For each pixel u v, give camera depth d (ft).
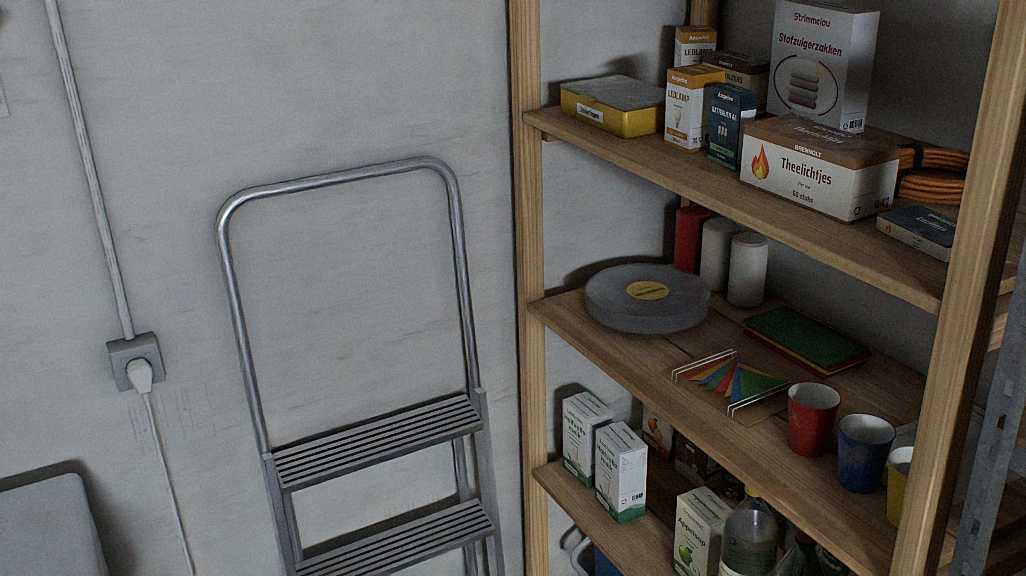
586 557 7.485
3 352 4.709
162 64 4.568
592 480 6.289
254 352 5.387
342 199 5.298
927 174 4.236
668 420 4.767
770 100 4.975
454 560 6.784
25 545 4.316
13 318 4.672
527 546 6.874
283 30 4.789
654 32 5.910
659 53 5.990
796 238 3.631
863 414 4.184
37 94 4.352
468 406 6.008
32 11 4.218
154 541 5.529
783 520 5.781
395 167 5.308
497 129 5.618
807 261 5.713
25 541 4.341
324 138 5.111
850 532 3.913
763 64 5.033
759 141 4.021
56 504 4.582
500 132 5.636
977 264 2.924
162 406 5.235
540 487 6.622
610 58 5.822
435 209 5.616
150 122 4.641
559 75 5.688
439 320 5.932
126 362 4.877
